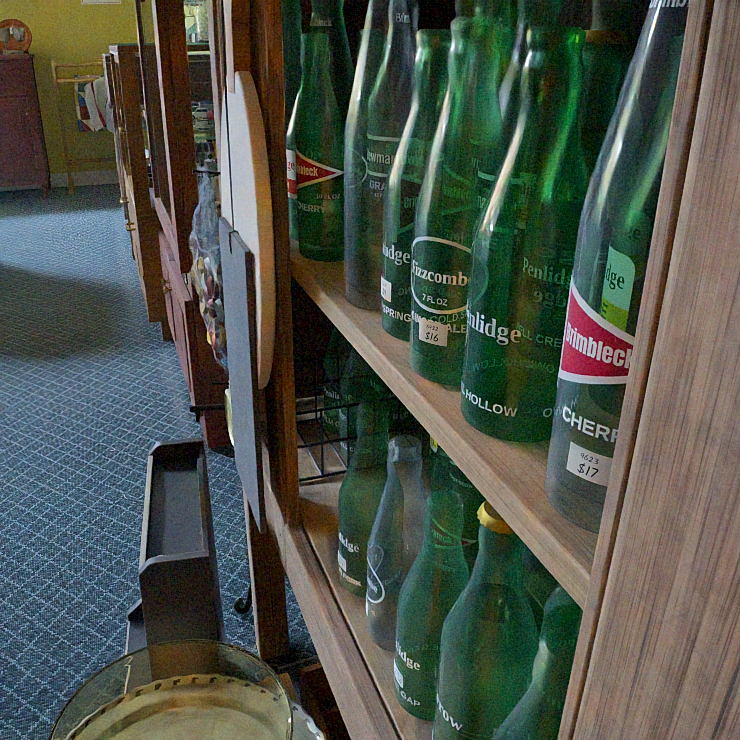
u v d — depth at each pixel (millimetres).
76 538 1468
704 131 163
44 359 2291
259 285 602
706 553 182
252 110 575
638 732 219
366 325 512
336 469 885
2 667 1154
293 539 762
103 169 5071
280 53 577
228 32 595
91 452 1777
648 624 208
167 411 1978
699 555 184
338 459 906
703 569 183
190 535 864
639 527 206
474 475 357
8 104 4325
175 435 1859
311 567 721
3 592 1316
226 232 686
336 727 1011
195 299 1632
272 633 1164
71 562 1399
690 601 189
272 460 791
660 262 189
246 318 639
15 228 3900
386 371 459
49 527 1499
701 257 170
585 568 277
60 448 1792
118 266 3236
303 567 722
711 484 177
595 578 238
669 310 183
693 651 191
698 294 173
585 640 249
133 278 3074
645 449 199
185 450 1015
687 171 172
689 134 174
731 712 179
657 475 196
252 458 714
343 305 550
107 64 2942
